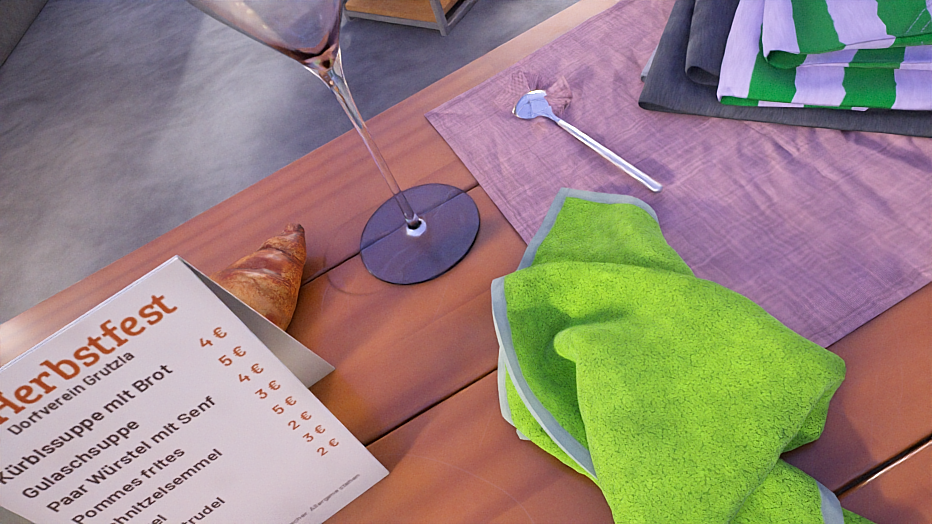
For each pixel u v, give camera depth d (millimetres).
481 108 429
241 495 255
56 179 2106
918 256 275
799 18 343
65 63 2688
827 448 242
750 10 362
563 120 392
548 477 267
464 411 297
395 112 459
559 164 375
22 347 426
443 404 303
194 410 226
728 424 229
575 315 293
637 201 330
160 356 210
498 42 1808
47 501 217
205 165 1885
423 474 284
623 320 275
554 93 402
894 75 317
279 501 266
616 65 414
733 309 257
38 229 1950
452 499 273
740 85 337
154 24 2654
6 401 194
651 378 247
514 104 416
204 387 223
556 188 364
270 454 252
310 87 1972
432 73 1815
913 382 246
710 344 251
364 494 287
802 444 238
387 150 435
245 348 223
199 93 2169
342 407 319
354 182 425
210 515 253
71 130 2291
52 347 193
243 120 1974
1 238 1983
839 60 326
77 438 211
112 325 198
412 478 285
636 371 249
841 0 349
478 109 430
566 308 295
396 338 335
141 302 198
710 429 231
